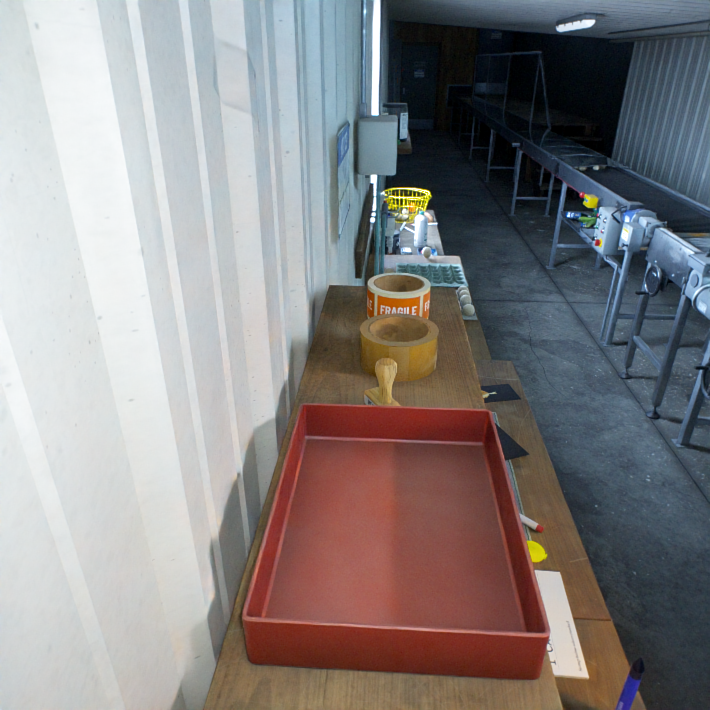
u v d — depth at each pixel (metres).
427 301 0.837
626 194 4.005
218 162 0.418
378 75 3.409
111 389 0.266
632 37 6.841
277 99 0.620
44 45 0.203
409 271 2.464
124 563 0.285
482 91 15.064
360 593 0.415
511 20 5.864
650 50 6.835
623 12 4.426
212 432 0.424
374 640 0.350
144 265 0.253
